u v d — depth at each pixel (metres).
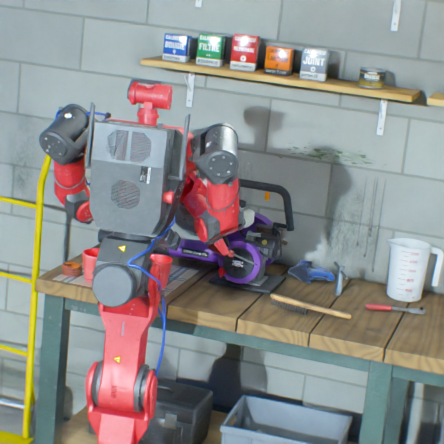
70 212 3.270
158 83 3.132
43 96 4.238
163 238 3.616
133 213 2.981
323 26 3.861
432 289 3.925
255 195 4.057
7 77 4.269
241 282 3.729
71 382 4.446
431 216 3.876
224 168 3.015
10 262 4.424
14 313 4.464
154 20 4.044
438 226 3.875
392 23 3.782
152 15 4.043
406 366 3.295
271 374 4.176
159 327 3.562
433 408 4.009
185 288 3.678
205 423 3.930
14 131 4.305
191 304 3.522
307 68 3.758
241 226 3.236
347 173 3.937
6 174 4.352
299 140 3.966
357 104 3.878
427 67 3.780
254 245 3.715
